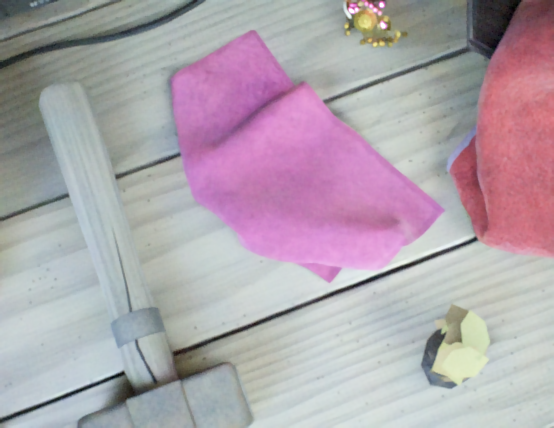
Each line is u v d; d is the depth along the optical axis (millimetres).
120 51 589
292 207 533
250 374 528
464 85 576
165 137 571
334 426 518
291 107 552
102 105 579
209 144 554
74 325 540
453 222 551
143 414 482
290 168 555
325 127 566
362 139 562
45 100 546
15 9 581
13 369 533
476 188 545
